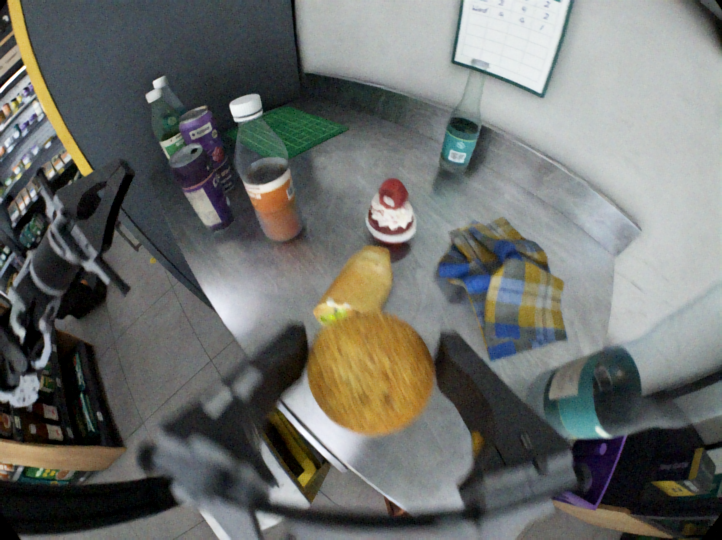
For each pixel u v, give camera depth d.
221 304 0.295
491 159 0.460
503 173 0.459
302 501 0.404
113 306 1.143
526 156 0.395
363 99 0.588
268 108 0.682
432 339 0.274
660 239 0.251
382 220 0.309
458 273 0.304
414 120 0.532
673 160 0.167
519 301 0.281
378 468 0.194
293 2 0.477
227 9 0.358
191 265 0.330
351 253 0.343
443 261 0.325
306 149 0.498
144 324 1.100
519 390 0.232
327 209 0.392
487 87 0.380
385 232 0.316
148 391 0.887
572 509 0.390
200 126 0.300
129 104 0.347
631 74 0.154
